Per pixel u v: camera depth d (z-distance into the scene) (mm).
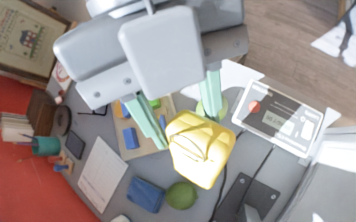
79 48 64
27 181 345
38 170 419
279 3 1086
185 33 56
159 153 369
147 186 344
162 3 63
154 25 51
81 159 450
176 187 296
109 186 393
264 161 282
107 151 411
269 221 266
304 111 245
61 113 497
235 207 289
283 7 1071
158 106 367
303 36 990
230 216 288
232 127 327
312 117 238
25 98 813
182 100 372
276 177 280
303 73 963
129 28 50
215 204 300
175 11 51
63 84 524
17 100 717
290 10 1047
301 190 245
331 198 157
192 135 129
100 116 446
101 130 437
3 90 682
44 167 453
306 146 234
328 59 902
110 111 436
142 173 374
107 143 423
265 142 300
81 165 447
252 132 312
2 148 366
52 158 423
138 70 61
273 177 282
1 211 207
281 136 253
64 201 382
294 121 249
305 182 245
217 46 86
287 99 259
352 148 160
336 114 254
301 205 220
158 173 362
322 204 169
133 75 84
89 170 424
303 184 246
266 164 292
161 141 146
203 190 323
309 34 974
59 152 489
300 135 241
